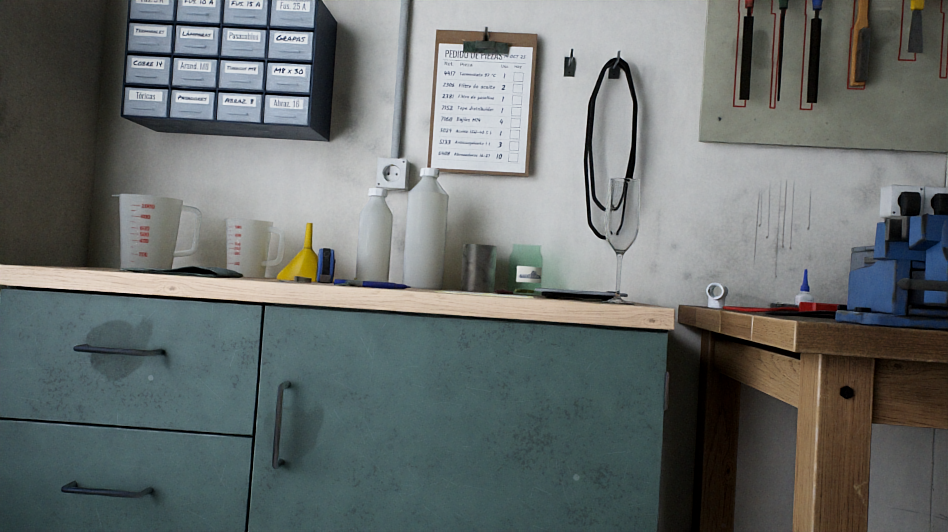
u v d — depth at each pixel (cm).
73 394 127.9
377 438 124.4
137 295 171.7
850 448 98.4
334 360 125.3
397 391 124.4
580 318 121.8
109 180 174.1
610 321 121.5
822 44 162.1
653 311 121.1
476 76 166.9
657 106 166.8
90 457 127.3
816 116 161.7
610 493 121.8
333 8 172.1
